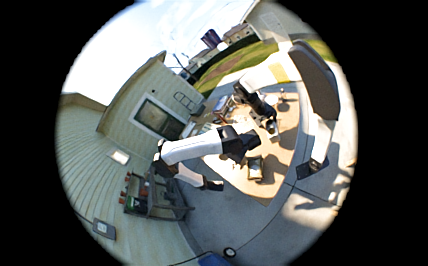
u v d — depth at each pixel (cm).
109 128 177.4
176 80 274.6
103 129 161.2
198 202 133.8
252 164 38.5
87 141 73.9
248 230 56.3
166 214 118.0
